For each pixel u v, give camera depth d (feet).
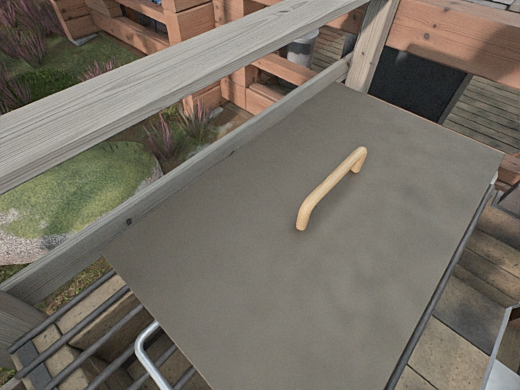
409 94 4.919
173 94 1.470
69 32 8.684
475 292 2.316
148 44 7.519
